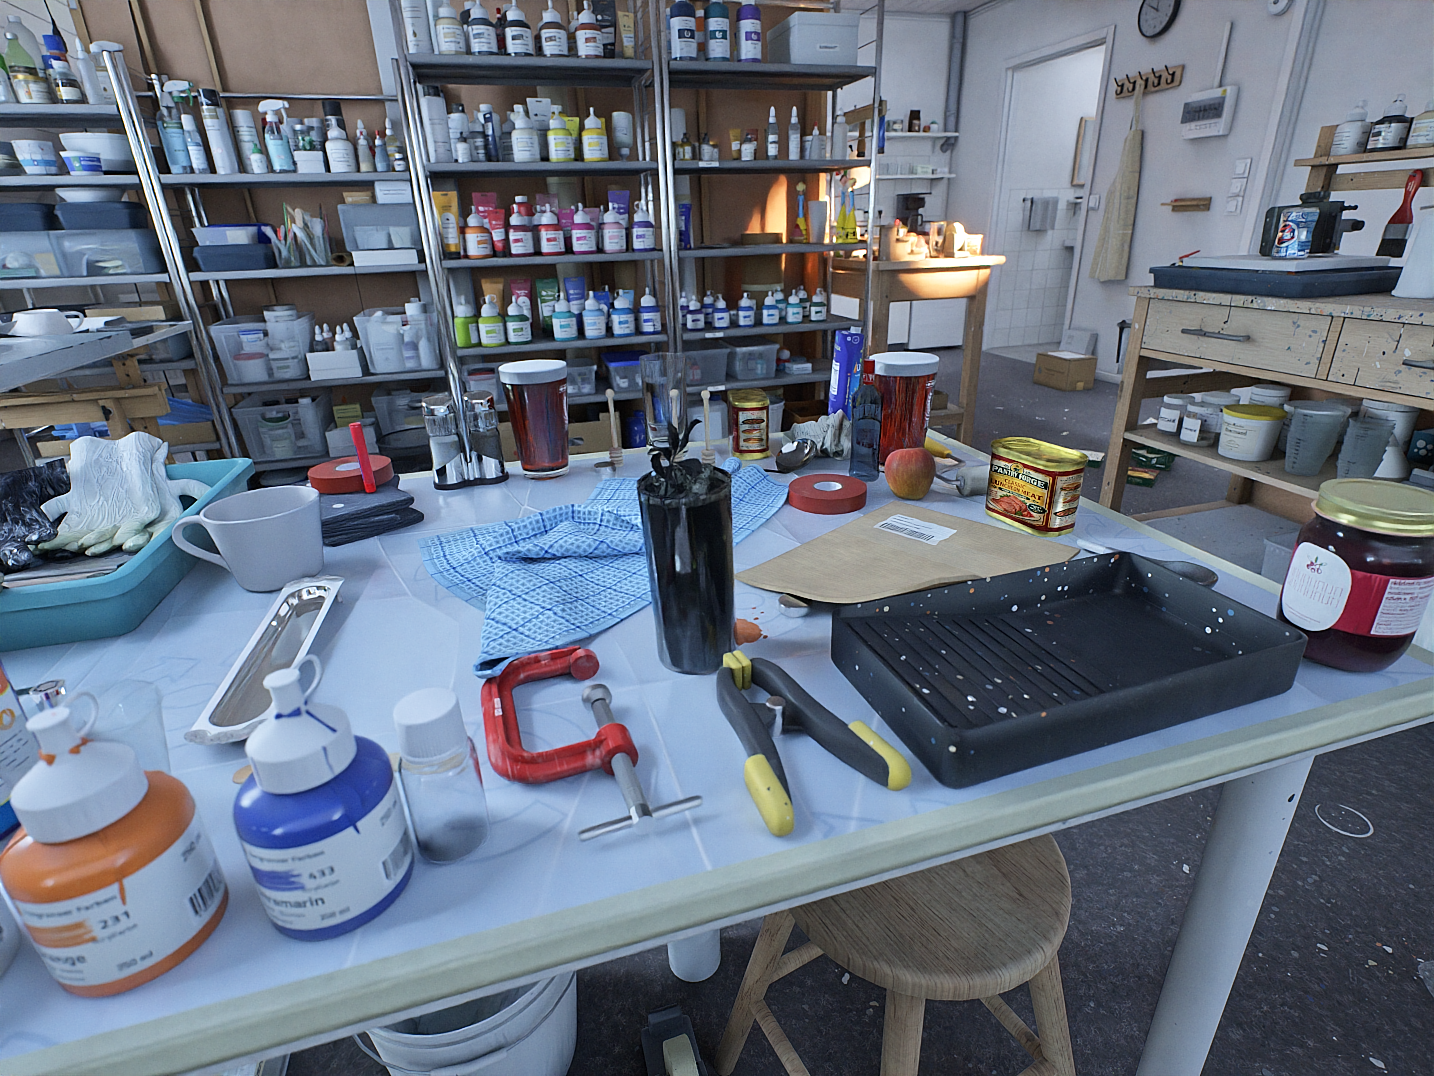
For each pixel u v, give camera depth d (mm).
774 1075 964
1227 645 555
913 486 864
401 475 1023
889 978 625
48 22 3587
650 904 363
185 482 892
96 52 2309
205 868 354
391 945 352
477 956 342
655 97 2494
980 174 5770
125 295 4750
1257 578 666
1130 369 2068
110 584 605
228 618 660
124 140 2456
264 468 2789
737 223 3400
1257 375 1724
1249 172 3764
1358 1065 955
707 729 495
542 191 3118
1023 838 433
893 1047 657
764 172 3043
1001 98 5407
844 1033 1012
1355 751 1503
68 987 327
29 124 2521
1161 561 667
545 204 2798
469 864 395
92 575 653
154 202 2403
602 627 618
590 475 1011
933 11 5590
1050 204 5800
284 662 582
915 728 451
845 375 1093
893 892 696
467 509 901
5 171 2327
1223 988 679
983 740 422
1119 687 513
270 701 534
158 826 329
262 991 331
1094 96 5666
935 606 583
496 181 3055
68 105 2256
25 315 2004
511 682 528
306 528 702
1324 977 1065
